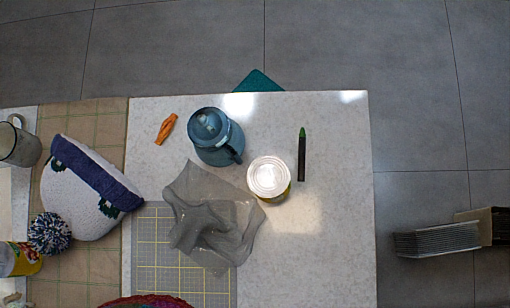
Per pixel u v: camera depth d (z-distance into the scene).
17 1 1.979
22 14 1.960
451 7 1.864
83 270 0.796
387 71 1.815
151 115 0.849
